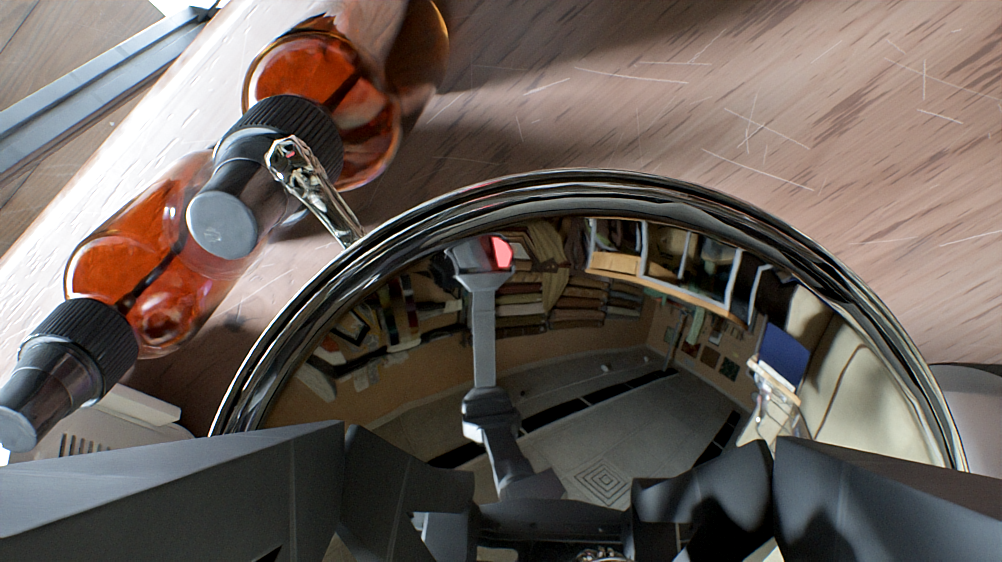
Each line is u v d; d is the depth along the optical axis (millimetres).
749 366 102
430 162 285
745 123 263
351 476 101
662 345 101
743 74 256
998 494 67
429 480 98
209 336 334
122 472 66
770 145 266
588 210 108
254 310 325
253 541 78
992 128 254
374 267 108
